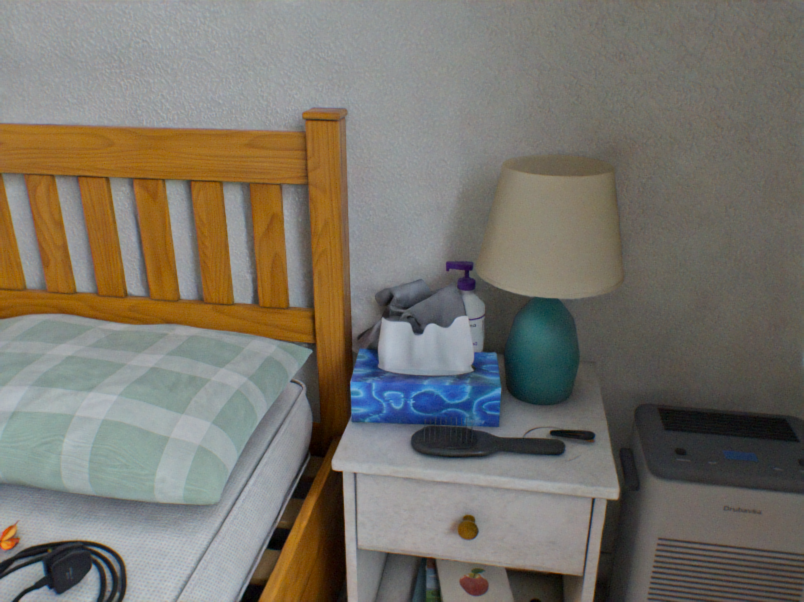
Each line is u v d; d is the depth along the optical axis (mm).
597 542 1047
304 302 1429
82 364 1091
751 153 1176
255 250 1340
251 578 1141
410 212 1318
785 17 1093
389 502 1086
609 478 1006
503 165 1091
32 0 1289
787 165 1173
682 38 1129
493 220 1103
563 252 1034
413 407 1126
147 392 1024
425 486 1063
